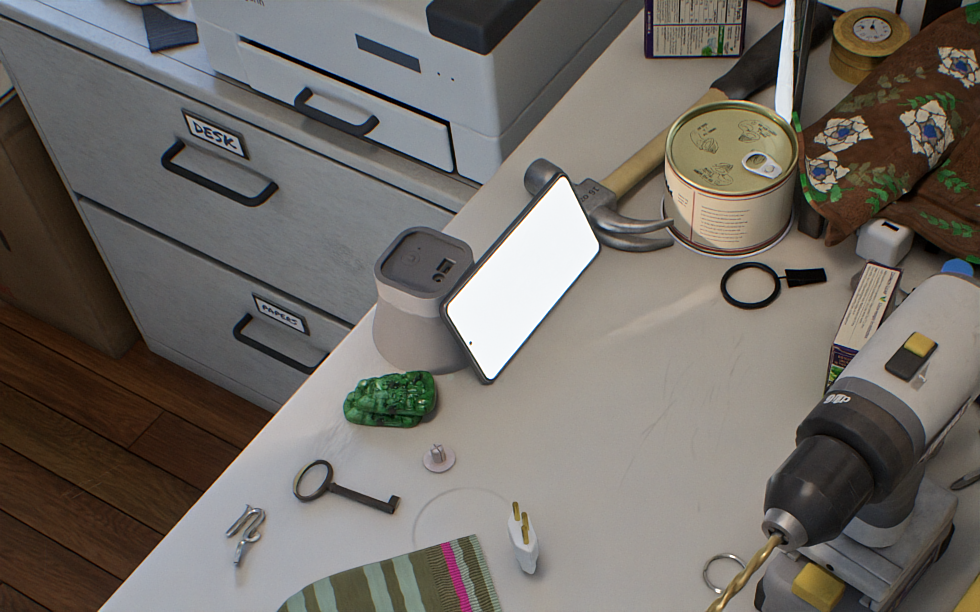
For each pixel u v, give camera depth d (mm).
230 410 1865
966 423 921
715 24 1101
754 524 880
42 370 1910
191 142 1390
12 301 1958
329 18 1147
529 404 937
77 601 1705
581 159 1068
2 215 1721
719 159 978
